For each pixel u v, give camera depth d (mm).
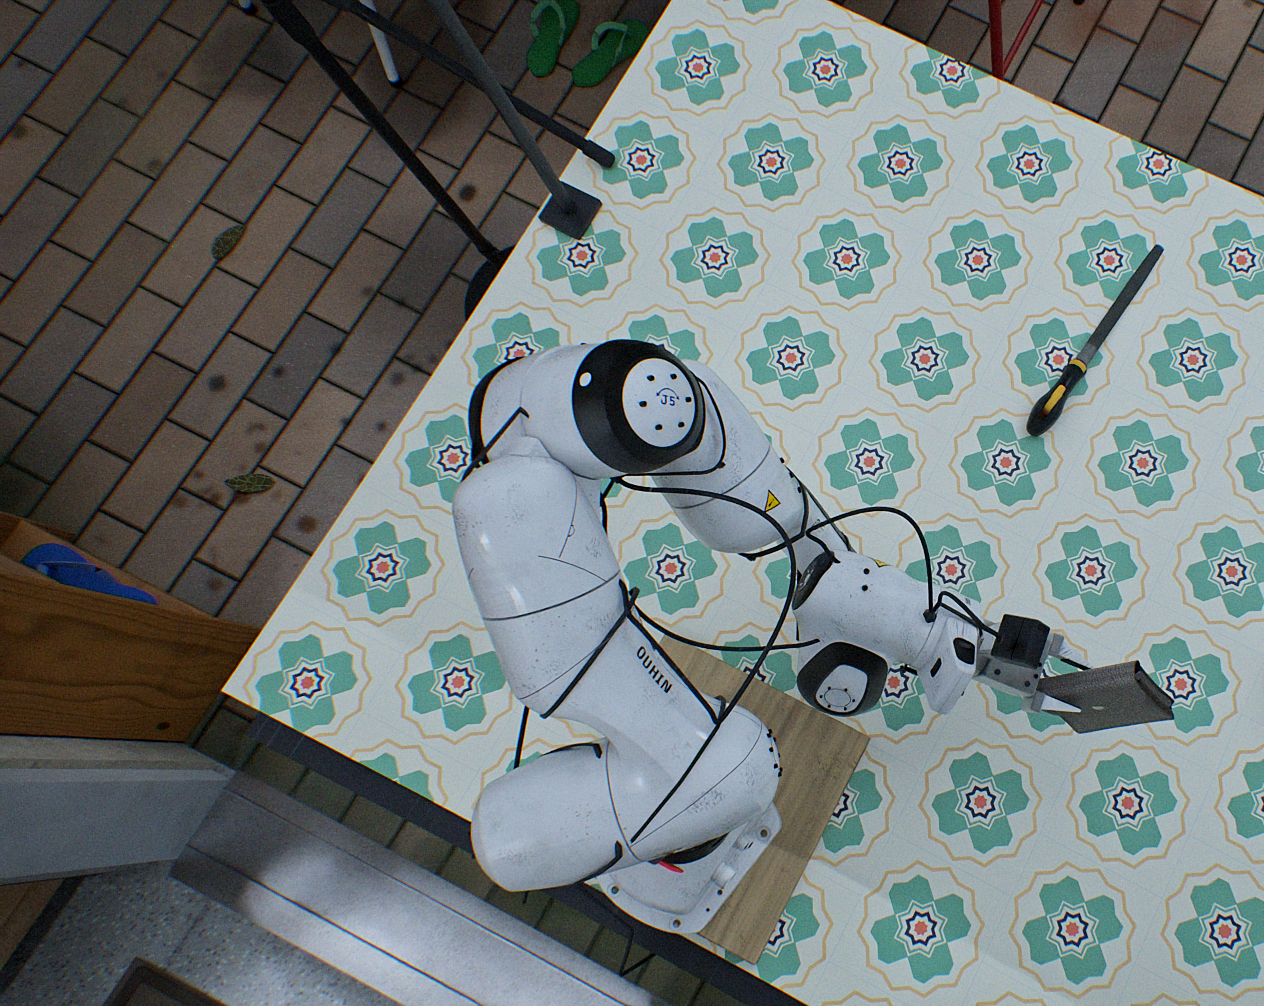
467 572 824
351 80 1487
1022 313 1396
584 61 2273
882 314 1395
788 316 1393
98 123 2248
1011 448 1355
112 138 2241
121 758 1754
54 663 1629
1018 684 1085
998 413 1366
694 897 1158
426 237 2201
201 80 2272
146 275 2177
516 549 800
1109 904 1235
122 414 2113
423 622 1302
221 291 2171
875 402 1368
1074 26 2319
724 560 1321
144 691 1823
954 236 1420
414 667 1290
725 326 1389
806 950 1222
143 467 2090
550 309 1392
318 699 1281
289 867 1927
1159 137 2263
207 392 2124
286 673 1288
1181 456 1355
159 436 2104
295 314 2161
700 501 958
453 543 1324
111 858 1774
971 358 1382
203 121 2252
